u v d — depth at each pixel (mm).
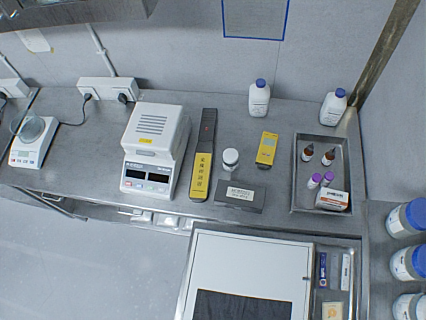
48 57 1179
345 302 766
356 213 895
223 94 1183
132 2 578
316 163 992
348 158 948
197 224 932
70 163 1092
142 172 964
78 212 1651
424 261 355
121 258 1694
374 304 411
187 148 1073
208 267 779
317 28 849
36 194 1314
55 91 1305
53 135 1171
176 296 1563
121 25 969
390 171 790
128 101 1205
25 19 645
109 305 1560
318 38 884
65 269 1681
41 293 1612
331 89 1097
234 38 957
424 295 345
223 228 918
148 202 984
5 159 1138
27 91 1306
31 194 1403
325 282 796
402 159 722
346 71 990
